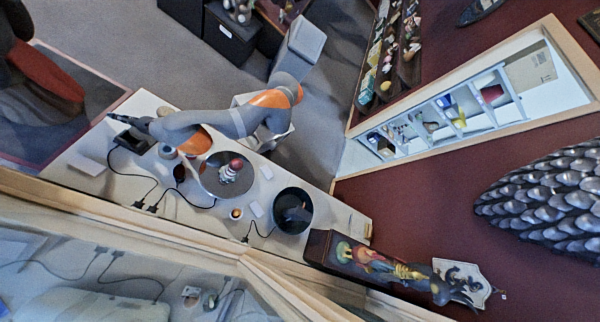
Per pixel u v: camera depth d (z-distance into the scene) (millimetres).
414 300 1086
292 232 1058
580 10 1137
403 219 1392
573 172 730
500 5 1669
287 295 395
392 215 1485
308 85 2741
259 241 991
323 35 1824
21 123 754
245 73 2149
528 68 1581
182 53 1792
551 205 745
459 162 1273
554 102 2058
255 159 1101
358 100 2596
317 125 2627
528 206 815
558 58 1736
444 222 1161
